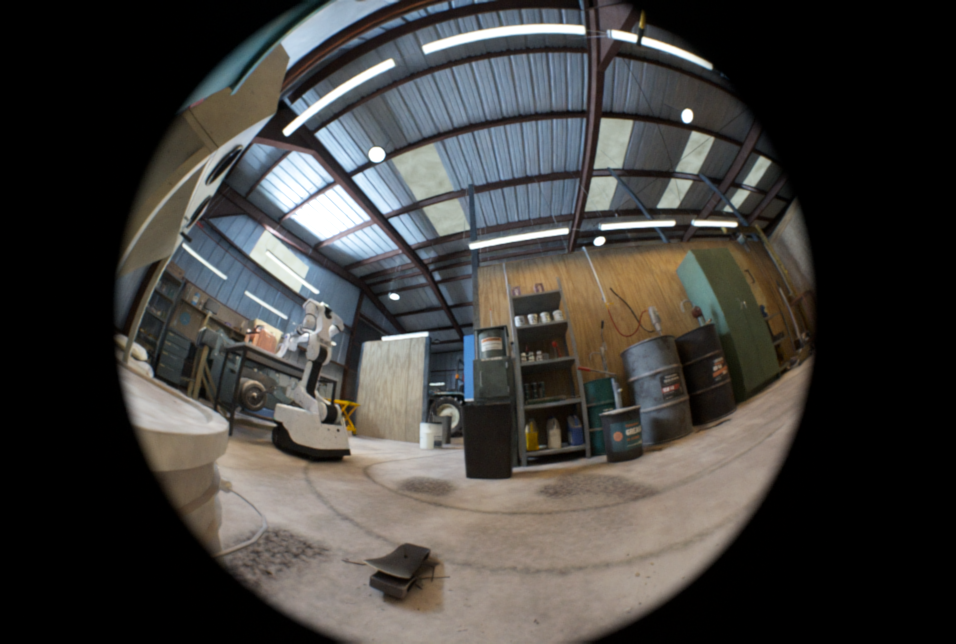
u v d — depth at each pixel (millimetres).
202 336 1217
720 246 1956
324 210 4544
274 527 263
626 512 407
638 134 2648
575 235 5495
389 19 706
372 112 2559
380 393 3882
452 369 12149
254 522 233
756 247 1591
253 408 1727
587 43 1192
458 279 7856
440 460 1876
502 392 1787
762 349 906
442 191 4621
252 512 271
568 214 5344
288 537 252
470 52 1714
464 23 1229
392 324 9825
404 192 4497
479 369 1939
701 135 1929
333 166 3175
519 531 473
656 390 1268
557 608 122
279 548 192
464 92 2410
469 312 9730
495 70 2016
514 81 2201
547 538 400
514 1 790
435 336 11534
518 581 229
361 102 2190
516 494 846
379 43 1336
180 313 1744
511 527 508
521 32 638
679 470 520
